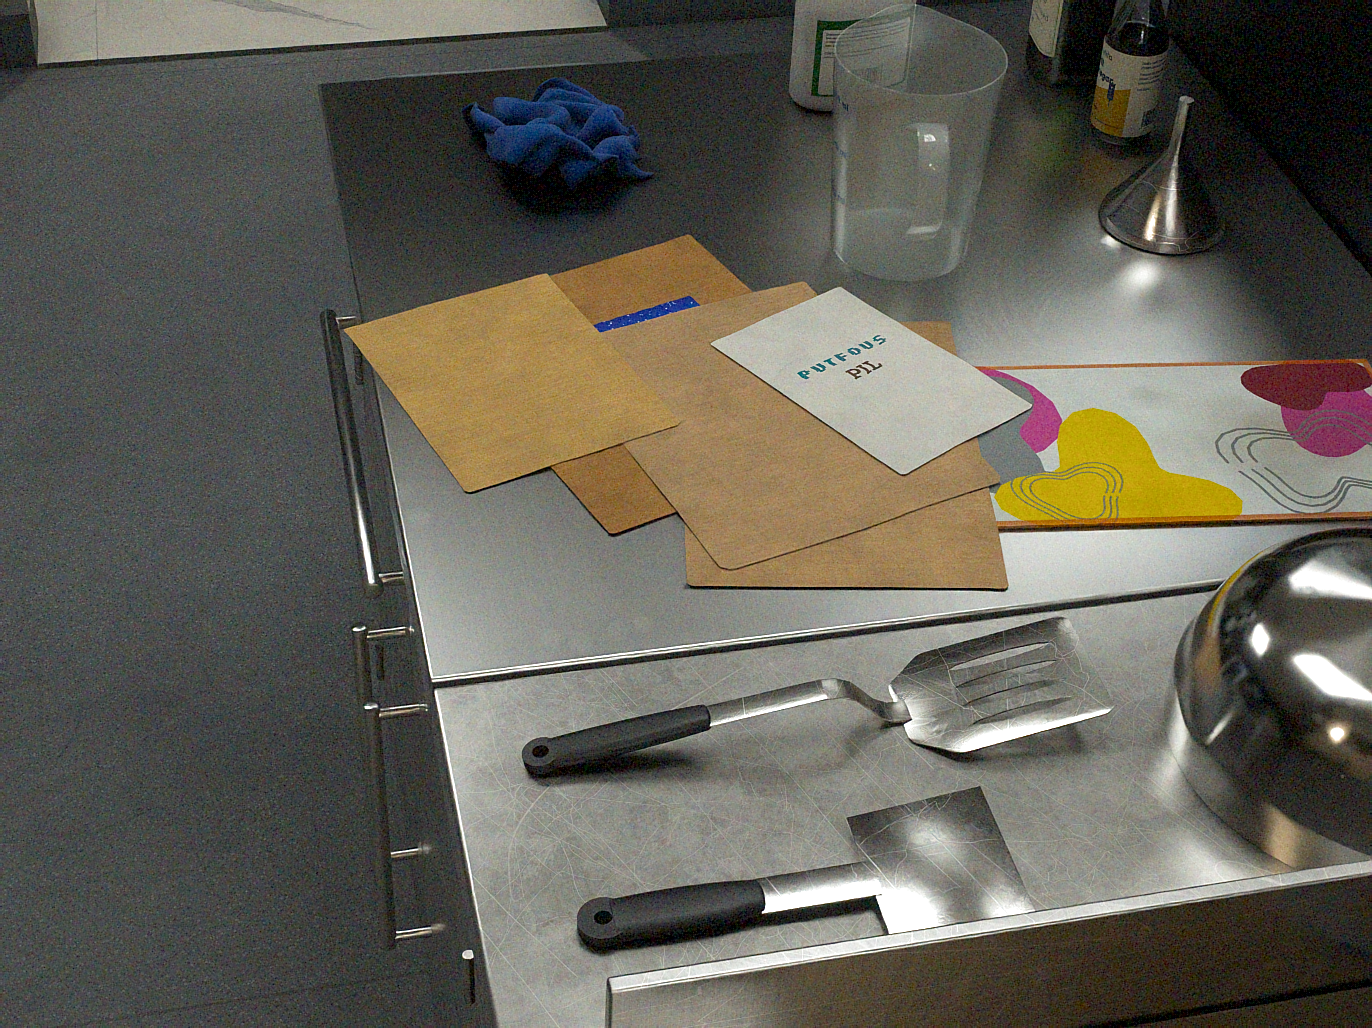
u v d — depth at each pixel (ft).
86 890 7.493
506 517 4.561
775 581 4.425
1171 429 4.880
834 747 4.071
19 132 11.491
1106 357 5.109
